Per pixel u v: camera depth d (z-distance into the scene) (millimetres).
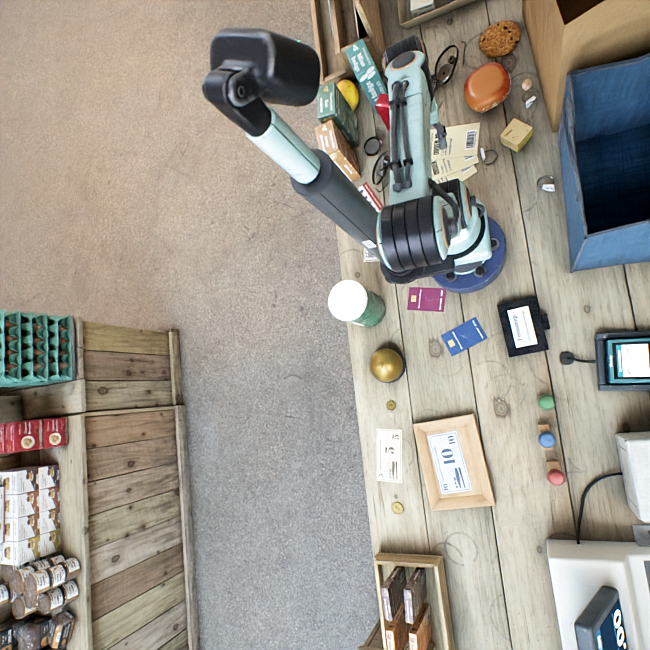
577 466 828
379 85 975
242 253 2363
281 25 2357
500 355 903
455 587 908
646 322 797
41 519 1820
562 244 867
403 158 445
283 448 2164
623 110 759
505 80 889
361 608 1931
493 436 897
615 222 827
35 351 1794
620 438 752
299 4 2314
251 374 2281
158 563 2164
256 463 2228
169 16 2748
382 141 1053
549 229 879
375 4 1032
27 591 1655
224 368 2361
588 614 628
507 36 932
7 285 3325
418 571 901
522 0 888
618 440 772
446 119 988
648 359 760
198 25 2631
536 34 824
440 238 401
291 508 2121
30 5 3459
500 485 885
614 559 712
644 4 614
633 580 716
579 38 651
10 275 3317
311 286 2160
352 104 1052
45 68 3307
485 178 941
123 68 2908
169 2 2757
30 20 3444
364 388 1028
